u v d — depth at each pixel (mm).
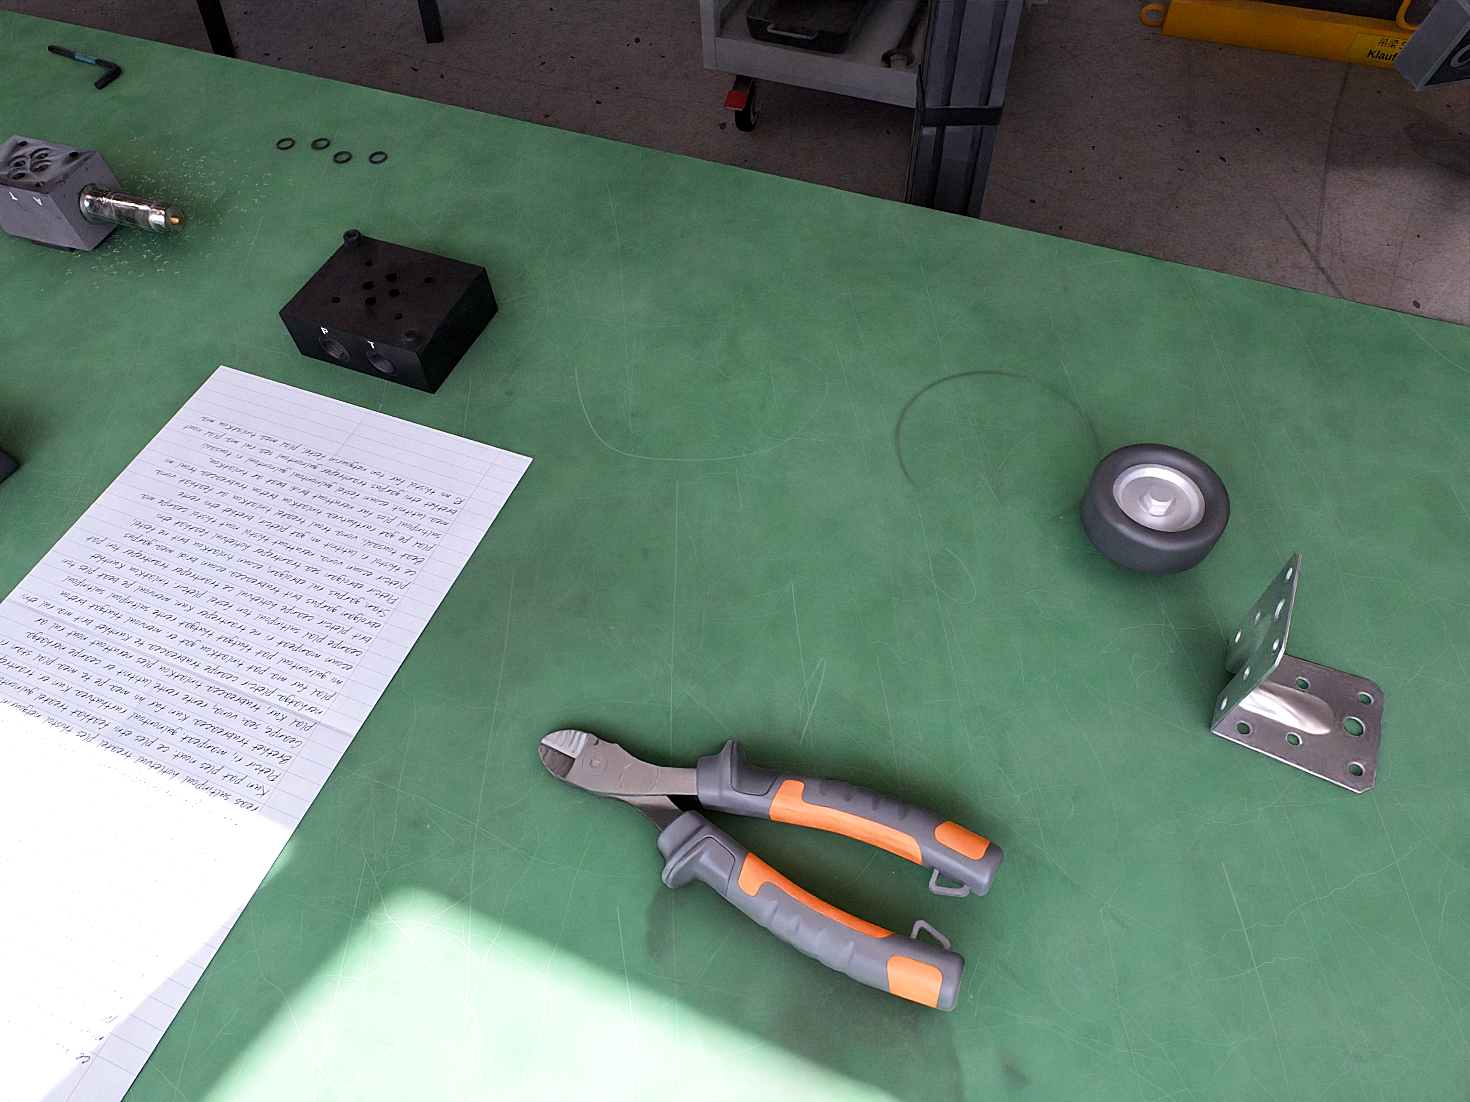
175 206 595
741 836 397
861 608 455
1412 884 377
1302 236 1856
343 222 628
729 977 367
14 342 576
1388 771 402
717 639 448
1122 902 377
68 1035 363
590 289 584
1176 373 530
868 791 381
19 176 596
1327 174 1957
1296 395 518
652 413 527
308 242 618
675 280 586
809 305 569
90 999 370
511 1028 360
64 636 460
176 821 408
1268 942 367
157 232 629
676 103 2175
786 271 587
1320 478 487
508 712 431
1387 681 425
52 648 457
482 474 506
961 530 477
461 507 495
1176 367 532
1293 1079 342
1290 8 2160
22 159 602
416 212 631
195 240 623
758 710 428
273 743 426
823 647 444
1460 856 382
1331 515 474
